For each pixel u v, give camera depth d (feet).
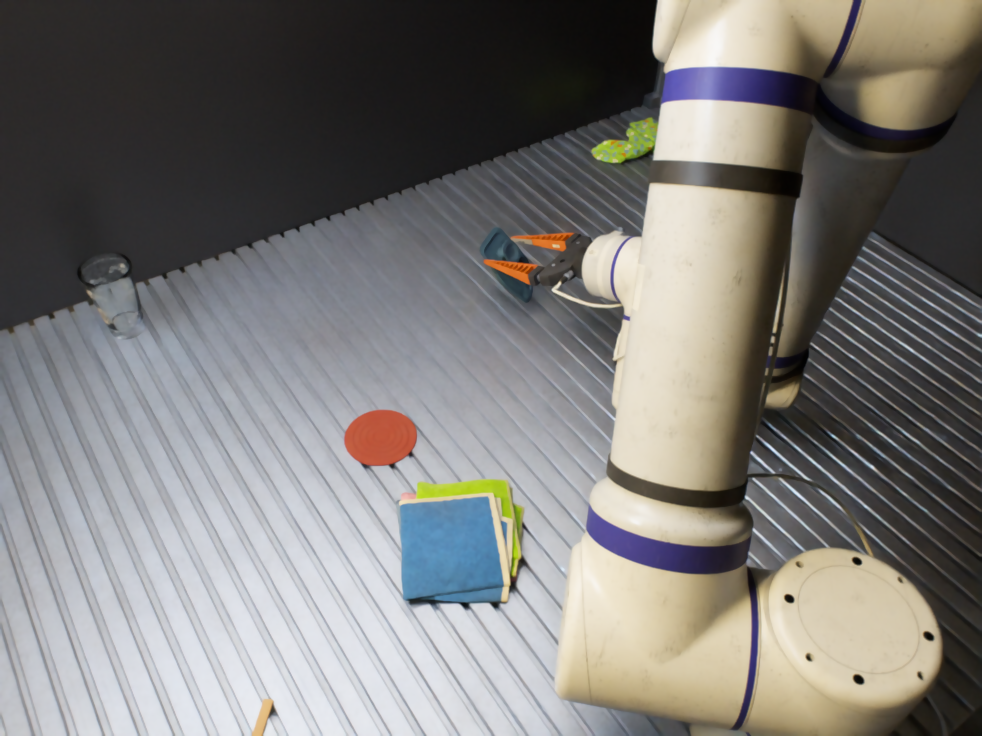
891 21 2.183
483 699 3.256
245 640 3.403
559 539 3.810
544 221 5.426
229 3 4.234
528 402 4.332
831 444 4.183
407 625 3.462
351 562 3.662
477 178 5.801
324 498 3.890
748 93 2.238
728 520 2.510
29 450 4.050
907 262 5.213
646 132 6.036
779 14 2.198
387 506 3.867
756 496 3.952
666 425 2.446
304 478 3.966
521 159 5.930
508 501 3.837
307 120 4.897
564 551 3.721
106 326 4.671
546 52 5.623
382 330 4.739
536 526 3.809
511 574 3.581
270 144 4.855
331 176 5.239
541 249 5.249
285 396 4.324
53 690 3.252
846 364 4.576
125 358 4.488
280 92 4.691
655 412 2.460
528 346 4.620
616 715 3.226
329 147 5.099
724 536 2.469
